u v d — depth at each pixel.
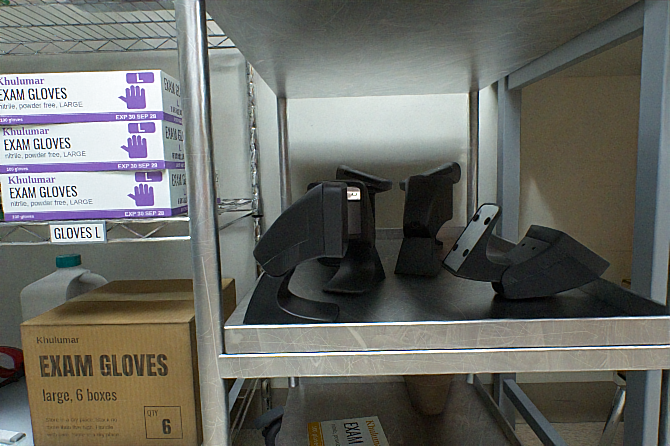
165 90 0.613
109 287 0.880
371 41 0.540
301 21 0.461
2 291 1.105
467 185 0.954
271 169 1.061
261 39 0.519
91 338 0.672
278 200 1.069
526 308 0.478
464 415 0.868
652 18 0.509
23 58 1.039
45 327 0.673
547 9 0.446
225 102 1.044
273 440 0.980
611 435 0.916
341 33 0.505
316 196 0.424
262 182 1.065
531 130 1.042
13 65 1.041
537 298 0.513
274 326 0.376
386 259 0.759
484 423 0.839
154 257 1.090
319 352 0.378
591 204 1.060
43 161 0.612
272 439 0.978
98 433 0.690
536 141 1.044
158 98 0.601
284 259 0.444
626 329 0.371
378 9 0.433
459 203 1.064
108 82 0.598
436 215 0.657
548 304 0.489
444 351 0.375
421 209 0.646
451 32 0.513
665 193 0.508
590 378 1.110
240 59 1.032
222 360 0.377
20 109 0.602
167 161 0.617
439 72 0.727
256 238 1.031
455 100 1.036
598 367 0.373
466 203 1.063
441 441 0.788
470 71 0.726
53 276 0.911
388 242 0.934
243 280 1.093
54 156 0.611
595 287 0.507
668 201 0.509
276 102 0.941
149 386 0.677
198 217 0.360
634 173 1.050
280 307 0.448
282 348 0.377
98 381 0.680
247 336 0.377
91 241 0.603
